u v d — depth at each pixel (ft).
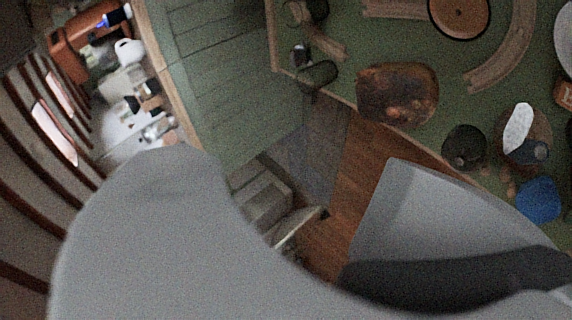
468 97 1.006
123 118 12.054
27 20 1.445
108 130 11.767
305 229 11.500
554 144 0.611
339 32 1.471
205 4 1.967
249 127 3.690
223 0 2.070
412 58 1.170
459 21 0.542
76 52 1.823
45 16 2.311
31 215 3.137
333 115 4.792
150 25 1.663
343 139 5.000
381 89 1.185
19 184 3.165
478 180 1.201
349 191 6.054
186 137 3.019
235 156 3.864
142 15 1.544
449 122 1.202
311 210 8.271
